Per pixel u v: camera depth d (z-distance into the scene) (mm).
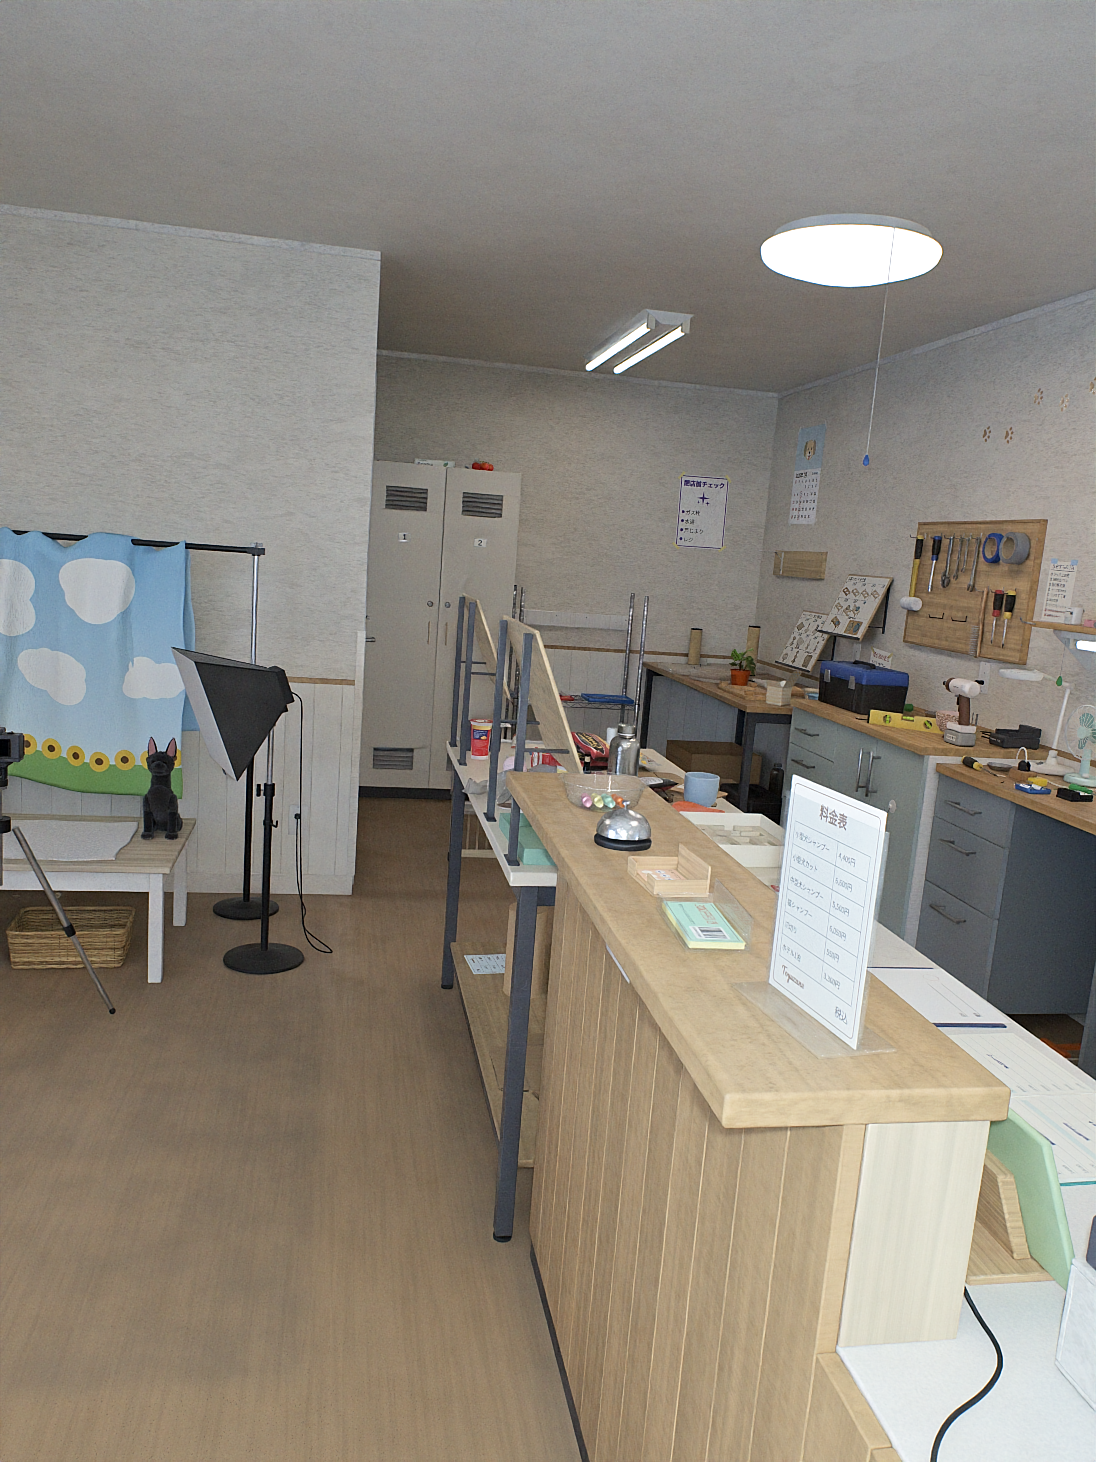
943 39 2085
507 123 2663
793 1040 961
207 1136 2562
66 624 3751
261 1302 2026
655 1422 1344
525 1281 2140
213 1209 2290
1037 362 4017
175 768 3908
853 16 2025
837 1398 883
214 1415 1760
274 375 3965
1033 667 3965
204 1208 2291
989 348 4324
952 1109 894
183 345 3892
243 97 2628
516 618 6373
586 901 1348
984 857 3443
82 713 3822
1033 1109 1366
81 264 3786
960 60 2164
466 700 3046
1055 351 3916
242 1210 2294
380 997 3411
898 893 3857
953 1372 911
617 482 6365
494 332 5271
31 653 3791
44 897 4067
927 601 4661
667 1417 1300
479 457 6196
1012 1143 1015
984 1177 1061
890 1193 910
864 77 2270
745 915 1295
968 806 3541
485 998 3070
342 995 3404
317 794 4271
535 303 4584
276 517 4056
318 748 4239
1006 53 2121
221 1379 1836
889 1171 905
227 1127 2606
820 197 3018
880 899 3982
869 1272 920
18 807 4076
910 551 4864
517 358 5942
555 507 6326
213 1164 2451
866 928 930
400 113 2652
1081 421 3761
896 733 3981
